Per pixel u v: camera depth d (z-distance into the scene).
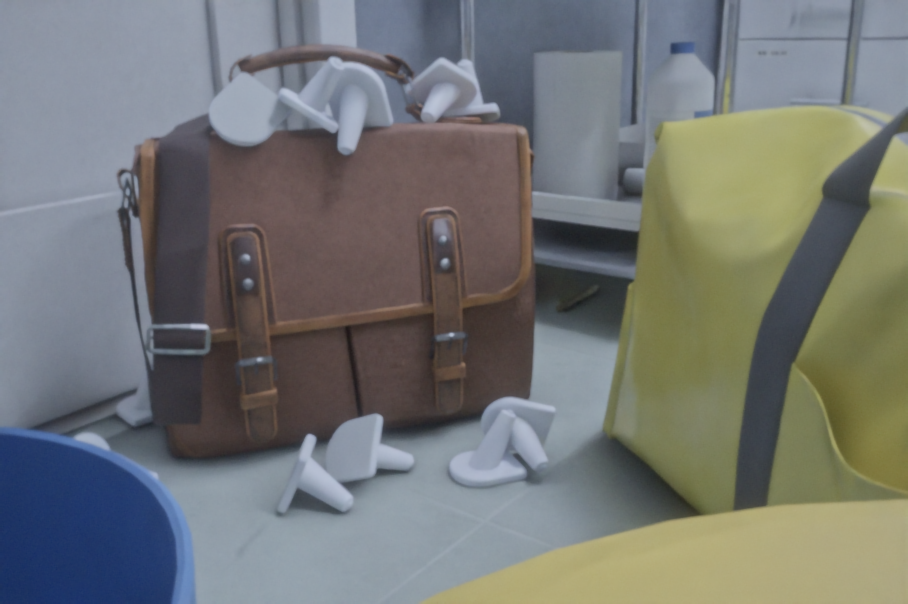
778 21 1.945
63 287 0.950
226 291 0.820
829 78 1.911
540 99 1.234
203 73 1.060
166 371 0.806
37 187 0.923
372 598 0.669
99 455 0.274
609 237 1.318
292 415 0.882
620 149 1.378
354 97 0.832
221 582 0.692
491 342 0.928
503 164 0.895
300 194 0.836
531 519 0.769
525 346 0.950
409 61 1.242
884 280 0.527
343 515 0.782
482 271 0.894
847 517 0.120
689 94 1.141
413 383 0.909
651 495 0.804
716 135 0.731
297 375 0.864
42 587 0.302
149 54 0.999
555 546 0.729
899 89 1.834
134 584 0.275
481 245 0.890
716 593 0.102
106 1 0.948
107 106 0.970
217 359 0.842
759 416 0.609
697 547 0.114
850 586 0.101
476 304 0.896
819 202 0.594
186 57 1.038
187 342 0.802
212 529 0.765
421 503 0.799
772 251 0.606
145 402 0.976
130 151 1.001
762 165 0.697
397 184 0.861
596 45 1.646
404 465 0.847
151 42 0.999
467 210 0.885
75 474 0.283
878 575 0.103
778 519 0.123
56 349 0.956
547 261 1.225
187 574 0.212
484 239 0.891
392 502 0.801
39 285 0.929
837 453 0.490
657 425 0.768
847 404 0.554
